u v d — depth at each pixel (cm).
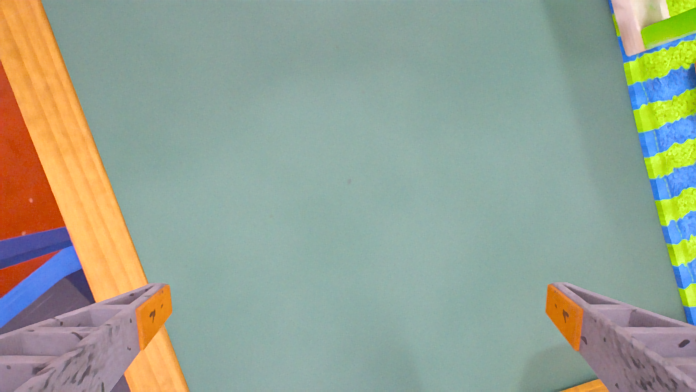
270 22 19.3
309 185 19.9
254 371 19.6
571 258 22.7
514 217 22.0
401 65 20.6
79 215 18.0
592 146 22.8
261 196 19.4
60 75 17.7
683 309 24.2
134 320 10.2
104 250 18.2
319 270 20.1
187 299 18.9
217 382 19.3
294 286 19.8
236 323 19.4
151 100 18.4
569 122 22.4
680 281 23.8
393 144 20.6
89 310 10.1
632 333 8.7
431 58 20.9
